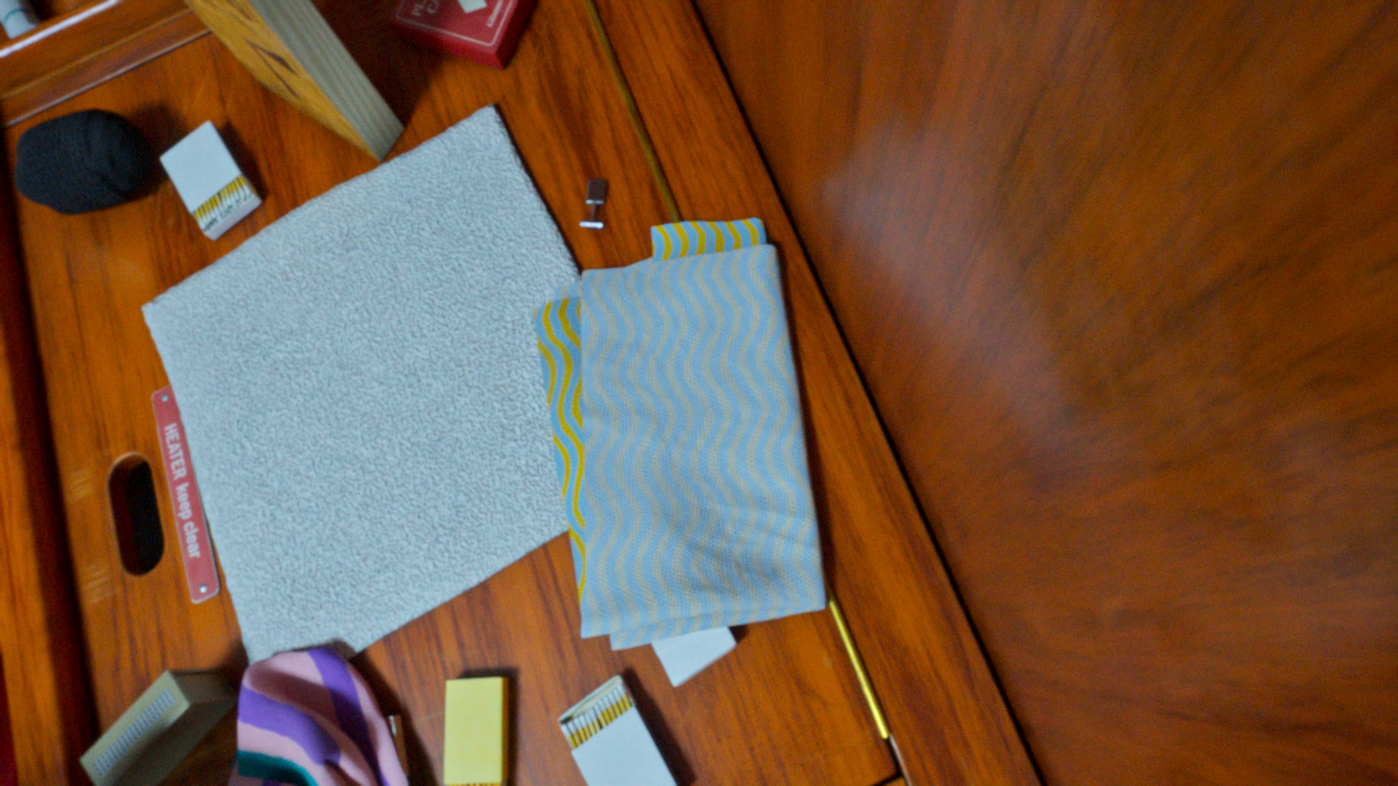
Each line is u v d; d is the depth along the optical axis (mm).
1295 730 199
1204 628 223
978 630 478
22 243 609
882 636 478
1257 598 194
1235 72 142
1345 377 143
